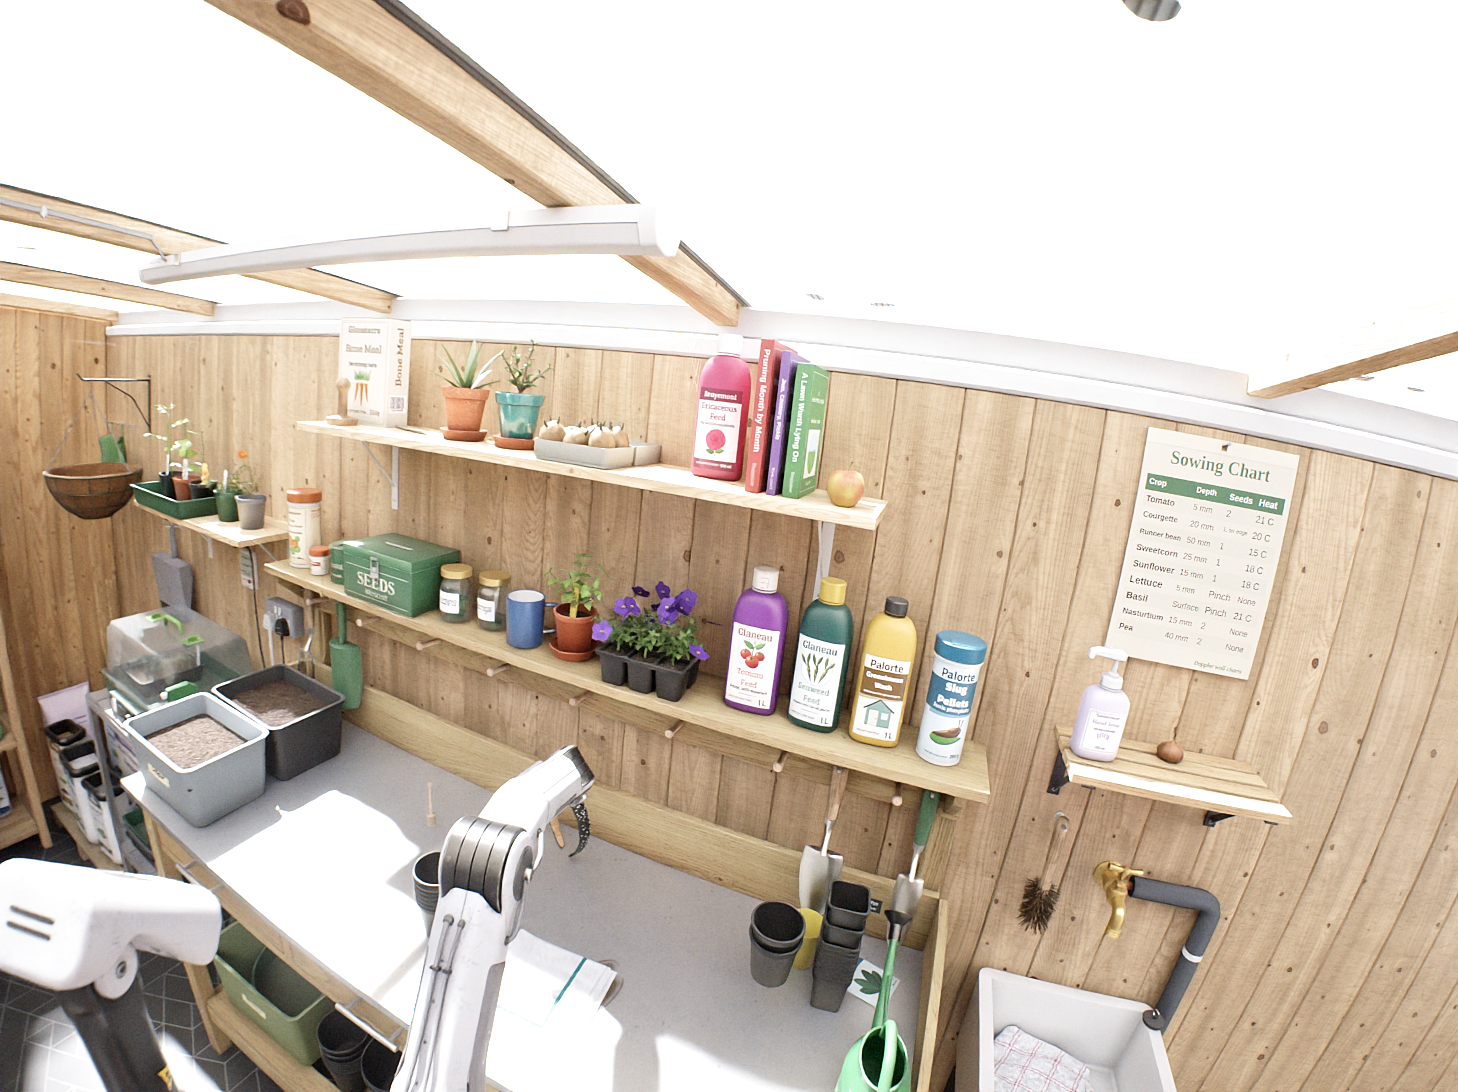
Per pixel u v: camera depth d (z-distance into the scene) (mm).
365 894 1093
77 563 2181
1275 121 328
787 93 459
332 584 1485
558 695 1361
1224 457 892
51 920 224
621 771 1417
